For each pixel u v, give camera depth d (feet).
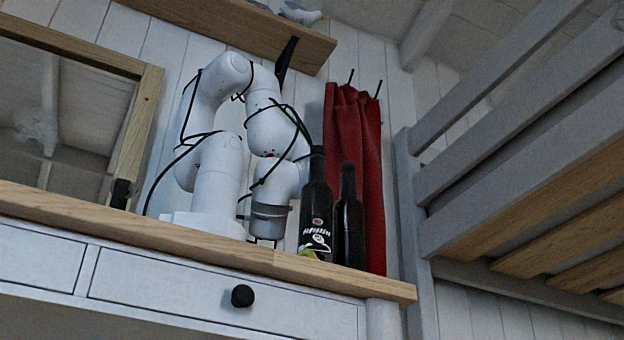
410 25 6.424
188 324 2.424
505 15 6.449
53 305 2.249
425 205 5.151
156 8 4.957
